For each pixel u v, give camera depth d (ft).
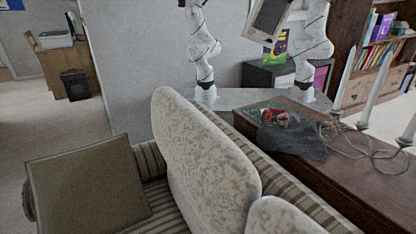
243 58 6.622
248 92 5.322
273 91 5.329
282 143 2.704
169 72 5.708
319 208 1.891
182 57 5.701
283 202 1.541
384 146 2.607
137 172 3.335
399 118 8.215
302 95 4.667
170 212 3.191
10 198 5.480
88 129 8.261
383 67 1.952
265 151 3.047
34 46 11.278
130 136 5.956
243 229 1.919
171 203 3.344
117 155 3.215
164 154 2.897
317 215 1.847
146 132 6.136
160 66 5.528
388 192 2.018
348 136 2.807
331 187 2.207
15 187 5.795
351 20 6.946
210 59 6.110
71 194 2.851
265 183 2.261
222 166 1.930
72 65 10.532
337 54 7.597
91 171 3.007
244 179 1.789
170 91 3.187
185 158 2.288
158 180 3.844
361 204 1.969
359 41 6.893
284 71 5.761
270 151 2.947
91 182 2.961
